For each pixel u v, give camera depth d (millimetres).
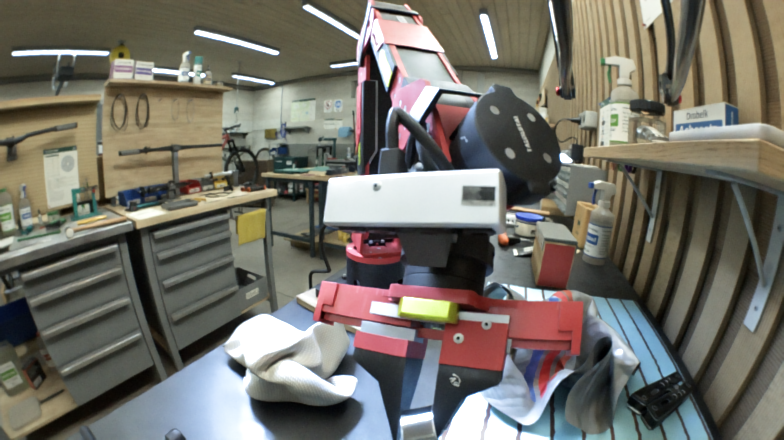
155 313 1242
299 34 3375
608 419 207
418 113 179
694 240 309
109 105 1077
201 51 3461
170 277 1181
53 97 689
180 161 1629
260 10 2500
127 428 169
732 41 156
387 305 193
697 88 289
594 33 877
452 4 2443
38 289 545
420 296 175
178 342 1215
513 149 145
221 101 1840
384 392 172
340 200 154
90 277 772
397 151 155
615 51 667
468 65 4649
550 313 157
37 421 408
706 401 178
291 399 261
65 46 1677
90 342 751
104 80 3181
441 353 163
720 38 187
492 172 122
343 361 345
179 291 1231
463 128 157
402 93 233
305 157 6245
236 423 225
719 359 194
